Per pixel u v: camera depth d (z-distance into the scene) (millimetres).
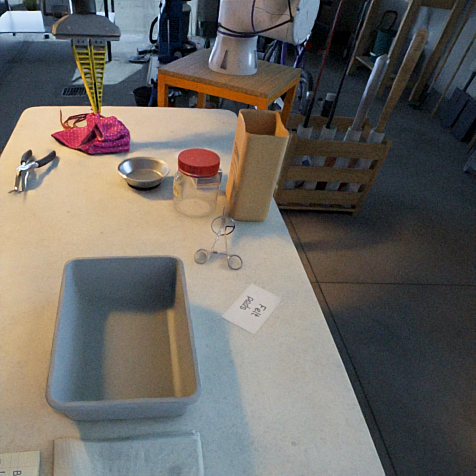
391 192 2235
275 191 1905
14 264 563
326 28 1906
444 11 2921
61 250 586
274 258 597
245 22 1145
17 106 2774
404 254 1861
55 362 388
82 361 458
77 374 446
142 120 899
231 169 652
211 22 4197
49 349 471
